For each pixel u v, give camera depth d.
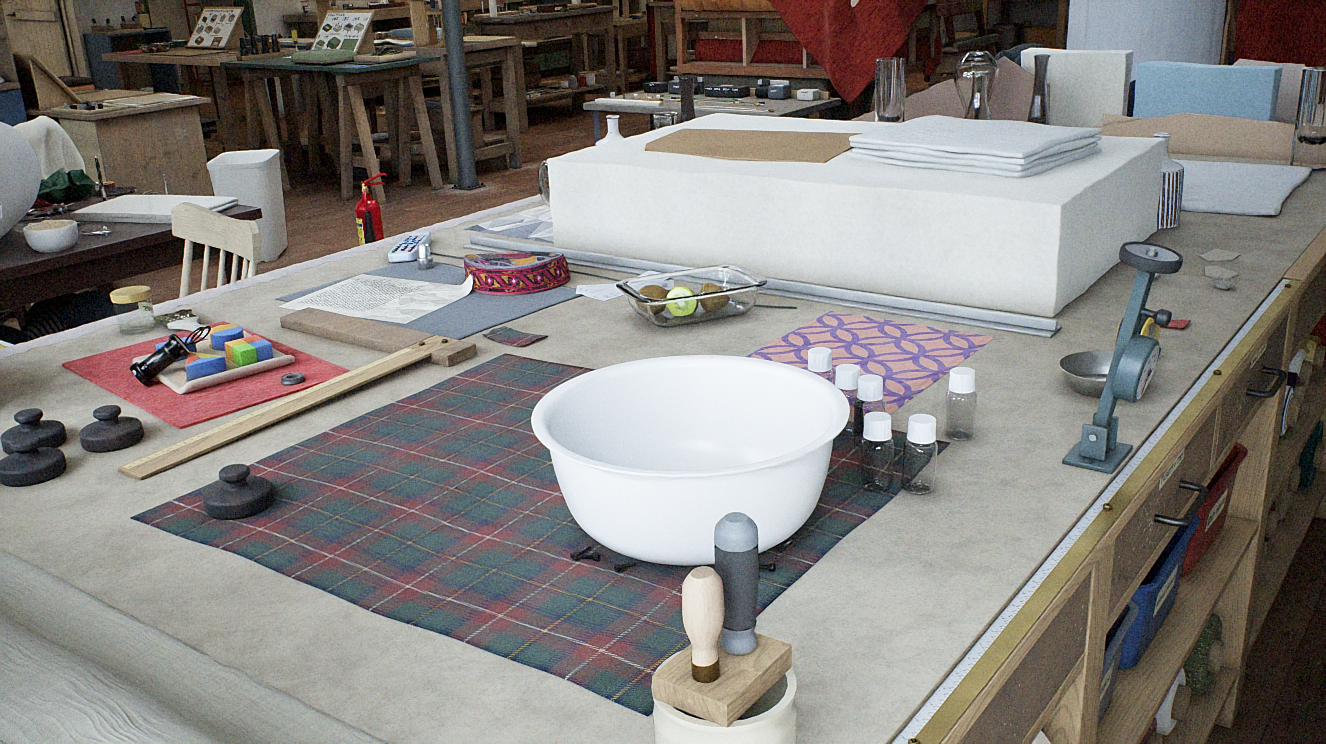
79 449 1.534
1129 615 1.602
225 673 1.045
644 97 6.804
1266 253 2.161
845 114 8.665
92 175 5.877
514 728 0.957
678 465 1.369
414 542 1.256
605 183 2.283
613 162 2.268
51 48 9.857
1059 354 1.713
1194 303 1.907
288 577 1.201
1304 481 2.884
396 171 7.992
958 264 1.927
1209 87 3.096
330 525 1.301
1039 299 1.869
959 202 1.895
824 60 7.691
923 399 1.575
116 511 1.359
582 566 1.194
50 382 1.780
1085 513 1.271
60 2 9.554
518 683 1.015
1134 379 1.297
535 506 1.324
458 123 7.391
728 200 2.138
